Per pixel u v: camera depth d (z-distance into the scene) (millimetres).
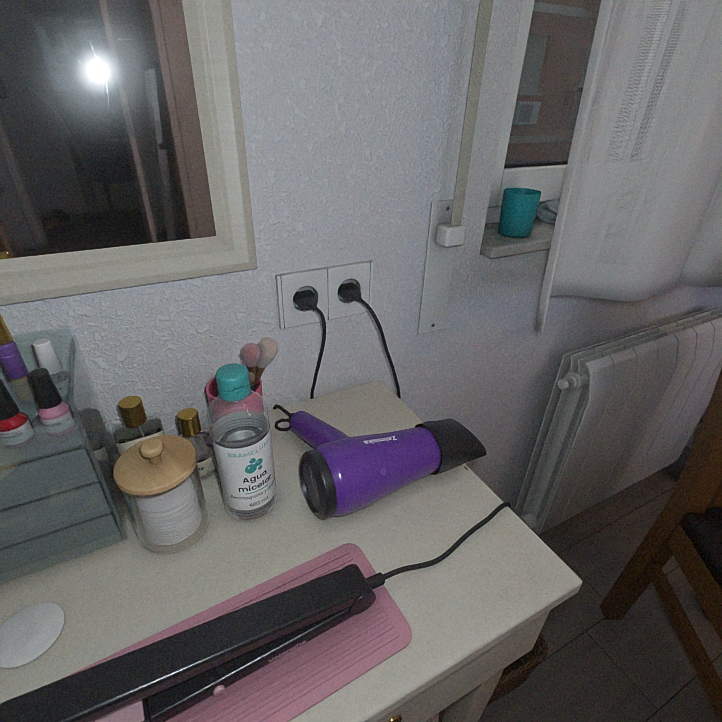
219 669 361
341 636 401
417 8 527
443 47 564
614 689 1032
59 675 372
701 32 558
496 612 425
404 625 410
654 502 1515
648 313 1138
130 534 491
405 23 529
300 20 478
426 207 668
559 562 472
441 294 760
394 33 528
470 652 395
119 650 389
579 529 1413
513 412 1064
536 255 834
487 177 694
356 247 644
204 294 573
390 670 380
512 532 503
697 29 558
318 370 663
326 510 471
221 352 624
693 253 784
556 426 1092
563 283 757
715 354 1167
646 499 1525
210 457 552
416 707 434
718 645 1120
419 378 846
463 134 603
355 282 681
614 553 1341
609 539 1384
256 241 571
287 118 518
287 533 496
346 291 648
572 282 757
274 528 501
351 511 492
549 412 1087
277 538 490
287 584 442
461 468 588
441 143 628
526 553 480
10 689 362
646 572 1031
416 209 661
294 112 519
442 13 543
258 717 347
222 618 360
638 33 575
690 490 885
